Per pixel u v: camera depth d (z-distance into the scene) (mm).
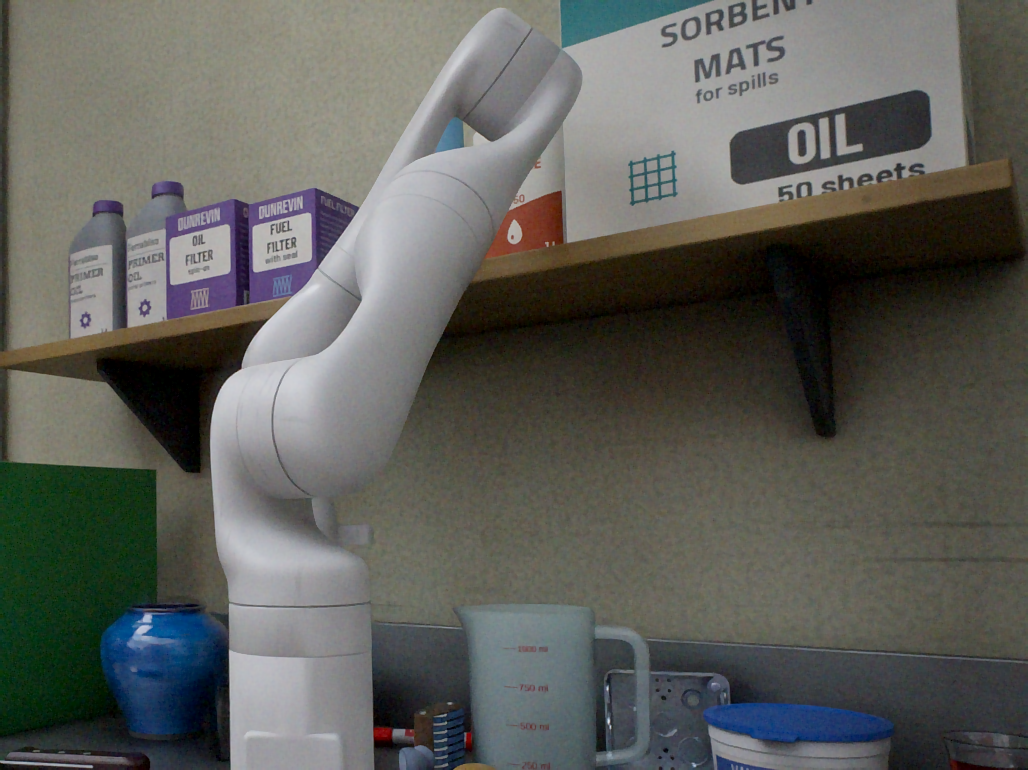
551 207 994
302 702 612
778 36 835
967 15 901
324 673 614
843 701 894
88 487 1282
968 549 885
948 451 897
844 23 805
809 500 965
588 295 992
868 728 736
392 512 1257
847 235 794
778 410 985
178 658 1096
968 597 884
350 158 1318
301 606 616
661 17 896
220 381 1446
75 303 1435
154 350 1269
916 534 910
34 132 1738
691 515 1032
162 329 1191
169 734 1120
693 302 1030
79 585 1262
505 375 1168
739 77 853
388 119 1283
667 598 1044
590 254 868
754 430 998
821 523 958
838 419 952
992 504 876
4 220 1782
